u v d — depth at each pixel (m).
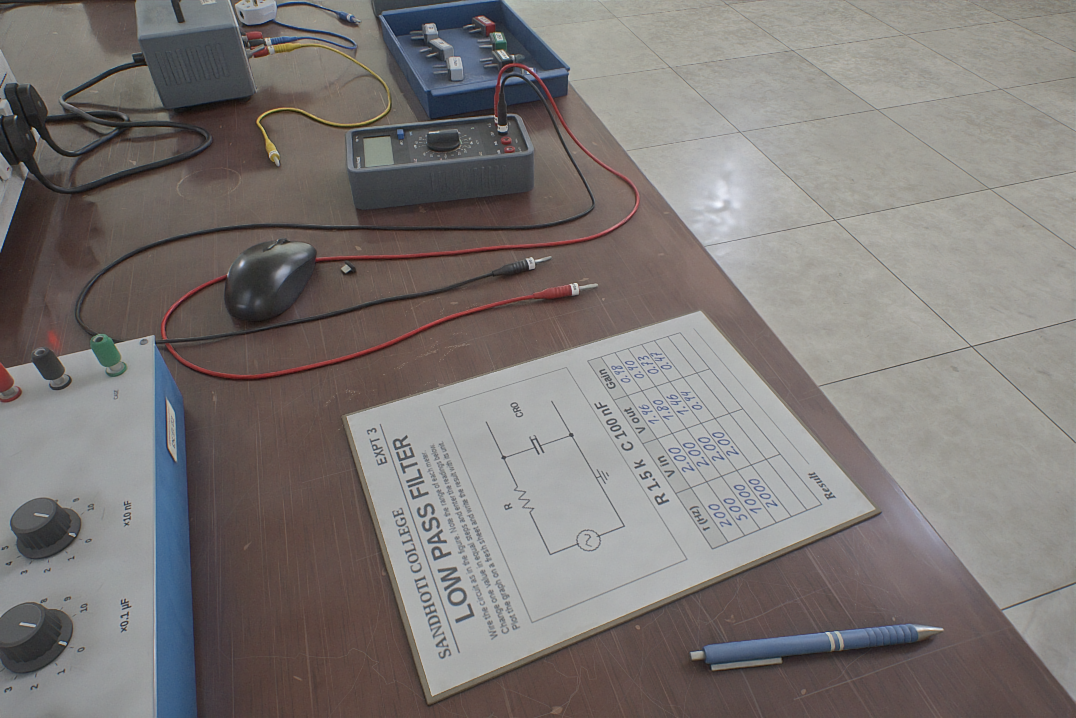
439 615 0.407
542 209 0.704
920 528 0.451
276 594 0.418
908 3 3.621
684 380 0.537
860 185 2.401
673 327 0.579
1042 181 2.423
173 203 0.709
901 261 2.106
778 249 2.145
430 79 0.903
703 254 0.653
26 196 0.717
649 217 0.695
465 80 0.901
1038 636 1.310
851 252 2.136
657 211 0.702
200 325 0.583
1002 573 1.399
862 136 2.640
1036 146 2.592
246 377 0.538
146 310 0.595
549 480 0.473
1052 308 1.959
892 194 2.362
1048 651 1.291
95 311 0.594
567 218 0.688
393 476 0.475
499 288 0.618
